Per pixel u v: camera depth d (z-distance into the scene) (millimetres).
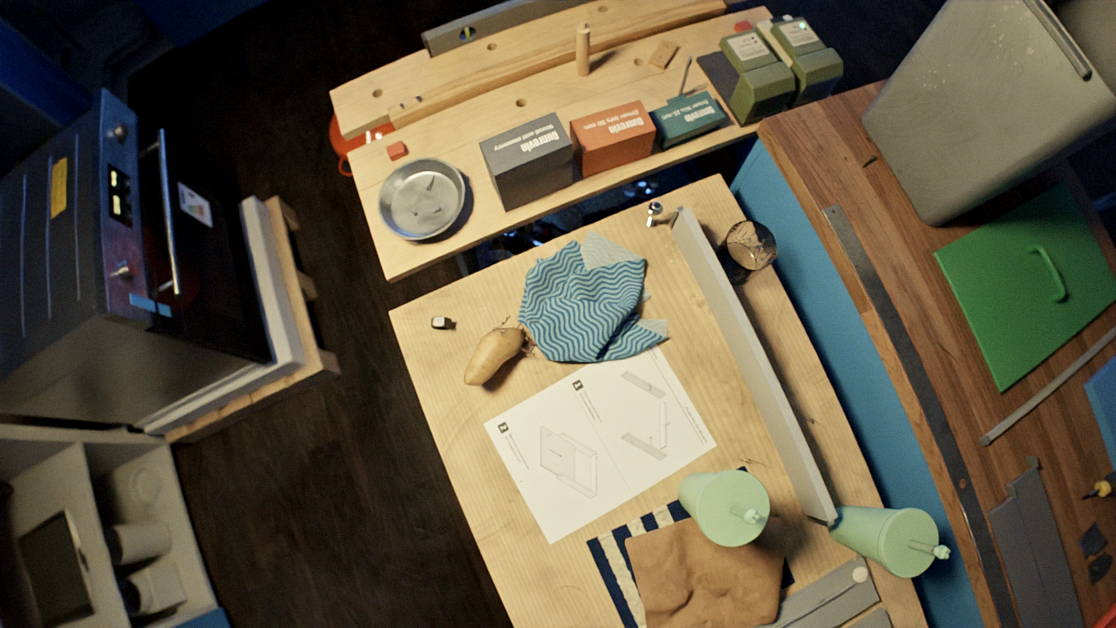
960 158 545
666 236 819
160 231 959
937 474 612
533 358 782
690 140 831
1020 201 676
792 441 670
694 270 788
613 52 879
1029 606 532
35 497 1043
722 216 824
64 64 1658
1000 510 566
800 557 705
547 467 746
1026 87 407
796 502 723
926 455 626
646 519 723
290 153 1764
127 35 1693
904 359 625
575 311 750
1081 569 545
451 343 791
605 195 1373
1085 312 618
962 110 508
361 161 844
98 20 1742
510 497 739
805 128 706
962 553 595
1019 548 550
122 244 815
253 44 1907
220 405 1406
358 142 1382
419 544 1461
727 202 830
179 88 1879
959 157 546
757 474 735
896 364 634
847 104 715
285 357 1353
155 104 1869
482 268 1370
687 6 878
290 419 1549
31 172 829
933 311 641
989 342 614
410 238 772
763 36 819
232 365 1245
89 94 1510
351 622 1407
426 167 813
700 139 835
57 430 1017
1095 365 612
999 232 650
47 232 788
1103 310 631
